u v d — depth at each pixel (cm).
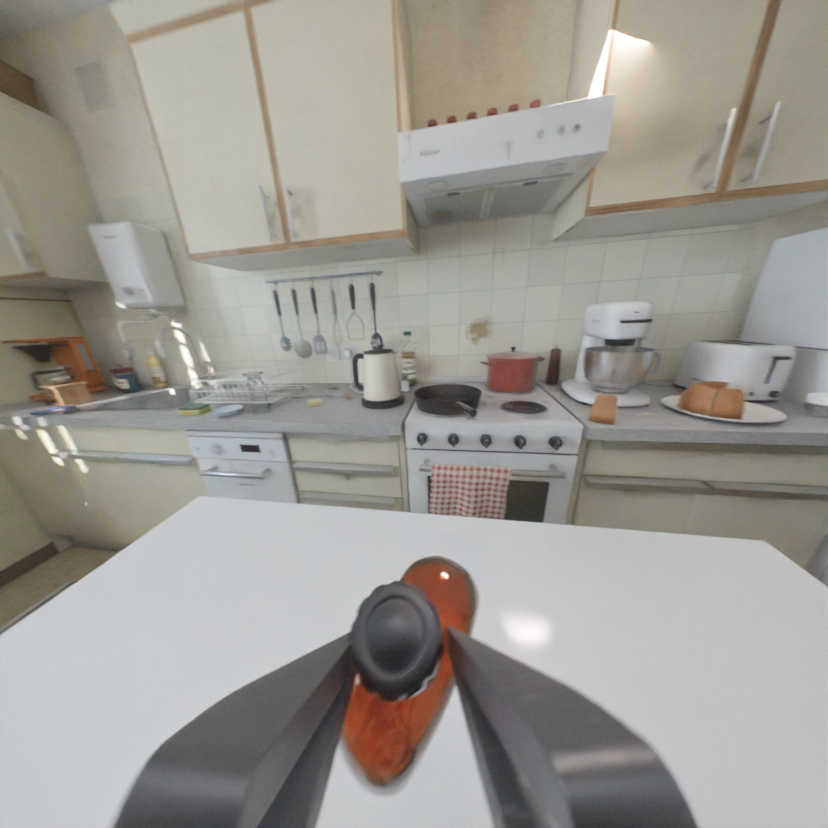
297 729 5.8
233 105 91.8
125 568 57.6
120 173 137.9
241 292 147.3
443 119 108.6
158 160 132.6
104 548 165.6
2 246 126.7
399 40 81.4
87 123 132.5
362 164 91.1
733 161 75.6
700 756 29.8
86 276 140.9
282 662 40.1
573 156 71.2
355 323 142.1
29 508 153.3
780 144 73.0
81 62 123.6
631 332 87.8
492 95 103.7
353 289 130.0
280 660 40.3
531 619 43.9
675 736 31.2
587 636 41.2
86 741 33.3
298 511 72.1
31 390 153.5
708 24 68.3
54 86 129.5
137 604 49.8
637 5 69.2
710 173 77.3
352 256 121.3
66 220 133.5
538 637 41.4
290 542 62.0
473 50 100.4
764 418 78.1
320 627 44.4
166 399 163.5
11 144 116.9
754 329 106.4
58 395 131.9
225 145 96.3
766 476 79.1
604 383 94.7
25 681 39.5
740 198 77.9
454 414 91.7
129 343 171.9
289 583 52.2
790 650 38.3
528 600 46.8
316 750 7.4
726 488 79.2
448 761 30.4
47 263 127.9
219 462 114.1
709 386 83.1
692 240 107.3
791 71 68.5
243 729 5.2
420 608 9.5
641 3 69.0
